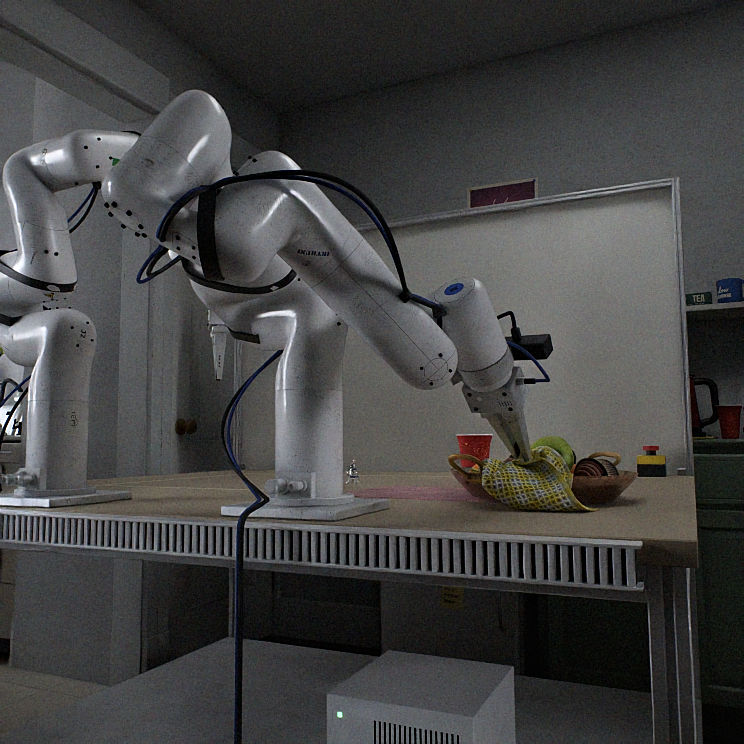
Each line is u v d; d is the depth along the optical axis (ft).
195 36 9.078
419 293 7.217
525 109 9.452
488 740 4.216
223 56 9.555
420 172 10.053
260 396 7.929
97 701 5.768
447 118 9.939
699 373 8.264
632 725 5.205
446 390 7.008
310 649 7.157
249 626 9.857
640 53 8.858
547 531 2.460
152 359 8.274
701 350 8.275
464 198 9.728
